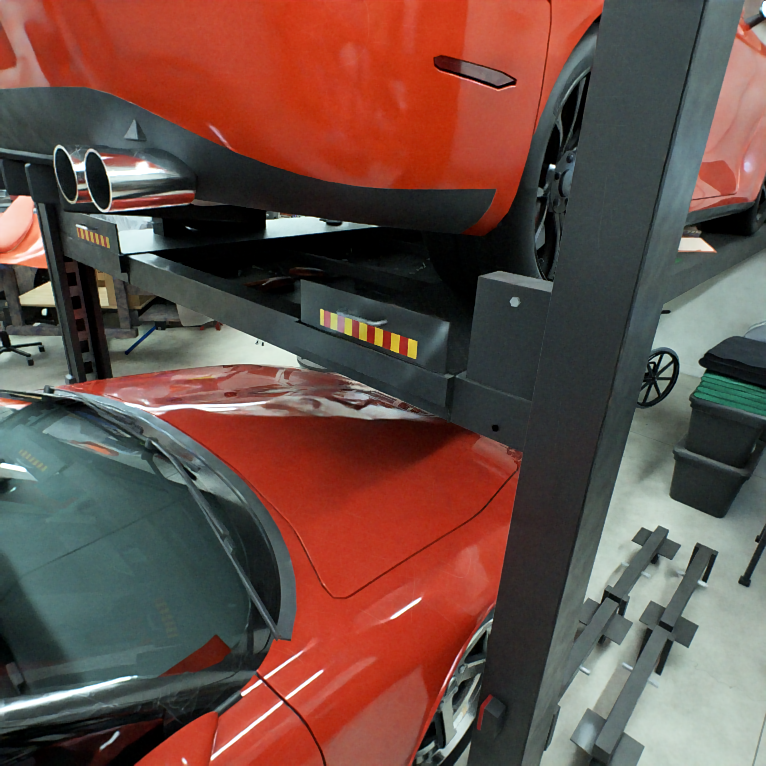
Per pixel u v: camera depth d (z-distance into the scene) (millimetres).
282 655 1026
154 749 817
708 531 2810
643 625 2227
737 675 2032
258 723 925
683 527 2831
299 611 1118
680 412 4110
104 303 3873
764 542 2421
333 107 801
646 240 751
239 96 787
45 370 4258
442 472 1812
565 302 853
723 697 1945
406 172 896
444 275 1415
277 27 738
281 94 783
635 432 3778
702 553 2380
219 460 1588
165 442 1624
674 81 678
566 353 876
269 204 948
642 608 2310
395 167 883
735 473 2749
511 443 1041
